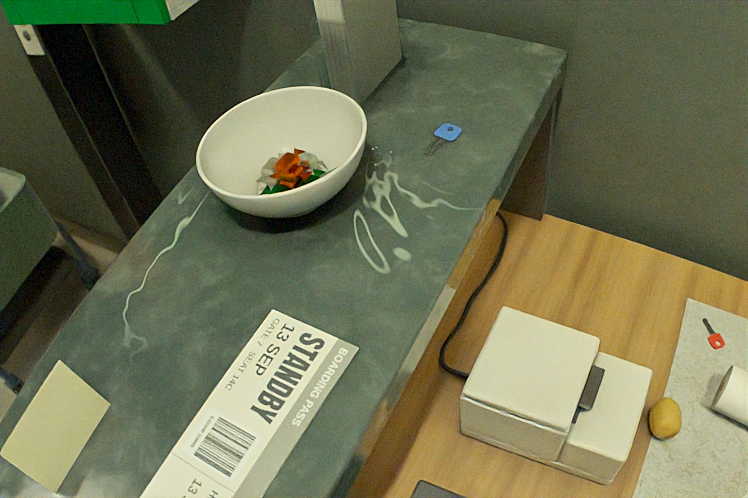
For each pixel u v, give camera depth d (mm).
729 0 550
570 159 866
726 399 675
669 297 821
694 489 665
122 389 461
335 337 471
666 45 642
